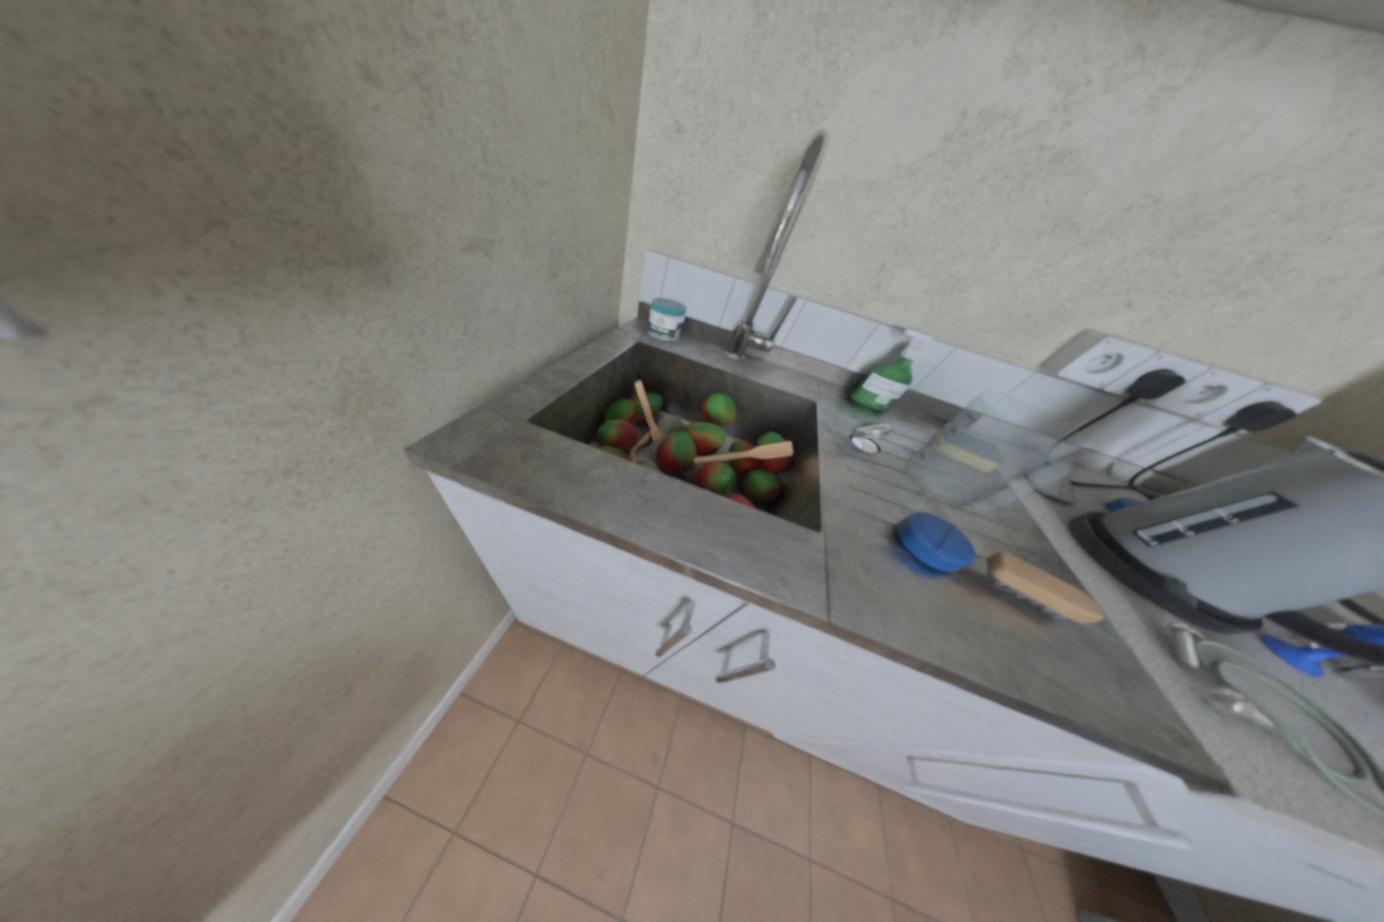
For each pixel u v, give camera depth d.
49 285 0.151
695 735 0.843
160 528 0.217
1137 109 0.365
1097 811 0.409
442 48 0.247
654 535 0.298
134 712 0.246
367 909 0.566
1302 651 0.352
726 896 0.661
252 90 0.179
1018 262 0.479
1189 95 0.349
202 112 0.168
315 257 0.231
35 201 0.141
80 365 0.166
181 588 0.240
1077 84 0.366
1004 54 0.367
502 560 0.499
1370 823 0.244
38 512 0.173
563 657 0.909
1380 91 0.317
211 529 0.242
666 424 0.621
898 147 0.440
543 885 0.623
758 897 0.668
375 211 0.252
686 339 0.692
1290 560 0.311
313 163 0.211
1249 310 0.440
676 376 0.661
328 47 0.197
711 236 0.583
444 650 0.658
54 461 0.171
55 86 0.135
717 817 0.741
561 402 0.446
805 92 0.433
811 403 0.606
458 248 0.326
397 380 0.326
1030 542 0.416
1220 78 0.337
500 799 0.691
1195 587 0.356
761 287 0.563
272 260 0.213
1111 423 0.578
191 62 0.160
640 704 0.867
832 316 0.603
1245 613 0.345
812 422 0.570
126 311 0.172
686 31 0.430
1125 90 0.359
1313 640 0.316
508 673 0.855
